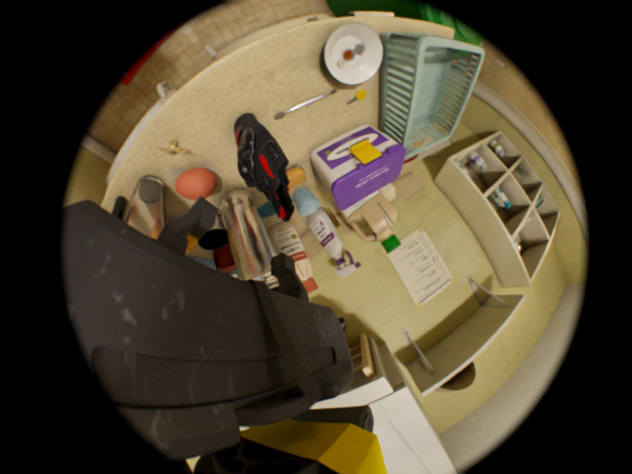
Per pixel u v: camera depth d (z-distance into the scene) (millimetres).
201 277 51
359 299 603
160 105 136
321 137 307
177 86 358
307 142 303
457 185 510
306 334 97
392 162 301
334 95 222
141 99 261
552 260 355
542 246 314
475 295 493
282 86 172
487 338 295
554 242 353
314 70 163
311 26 89
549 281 343
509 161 493
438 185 624
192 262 50
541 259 285
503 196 415
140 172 140
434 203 624
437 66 177
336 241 535
